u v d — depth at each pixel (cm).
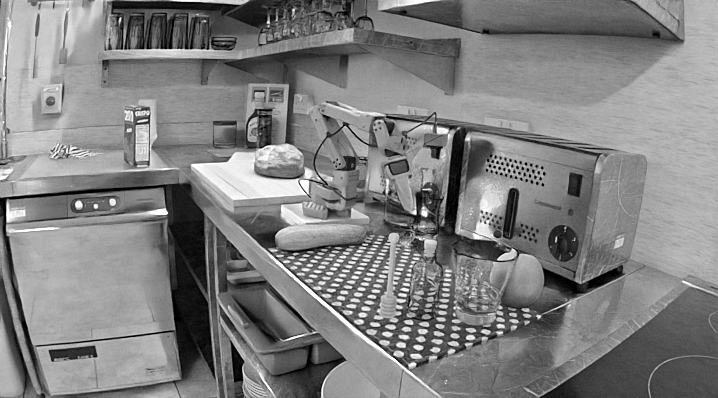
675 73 70.4
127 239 141.6
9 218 116.7
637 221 76.1
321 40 117.4
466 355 49.2
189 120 208.9
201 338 175.5
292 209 100.1
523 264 58.0
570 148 68.1
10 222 116.3
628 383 39.5
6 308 135.8
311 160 180.0
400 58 114.7
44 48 160.6
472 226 87.6
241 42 212.6
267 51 150.9
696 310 55.6
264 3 185.0
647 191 79.4
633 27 68.9
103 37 175.4
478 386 43.2
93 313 140.0
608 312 59.8
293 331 112.1
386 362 49.0
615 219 69.3
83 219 129.6
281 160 129.0
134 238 143.0
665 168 75.3
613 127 85.2
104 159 160.3
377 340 51.4
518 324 56.2
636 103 79.5
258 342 98.5
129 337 149.9
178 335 207.0
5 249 122.1
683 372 39.9
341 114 88.4
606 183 64.3
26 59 156.8
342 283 66.8
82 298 136.6
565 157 68.4
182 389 166.1
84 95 177.6
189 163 159.2
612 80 83.7
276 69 221.6
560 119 97.1
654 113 76.1
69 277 132.5
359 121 86.3
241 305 123.1
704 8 61.3
